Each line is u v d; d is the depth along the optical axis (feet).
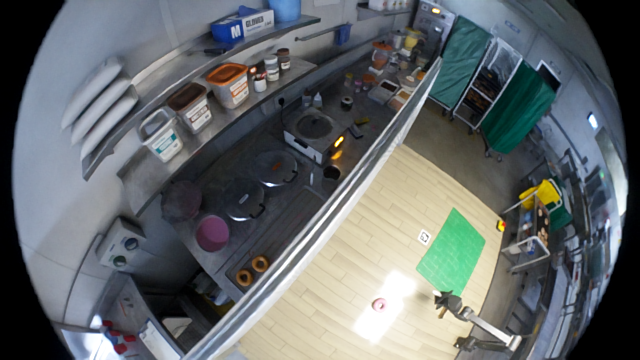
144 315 2.053
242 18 1.701
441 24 6.311
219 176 3.787
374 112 4.996
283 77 2.908
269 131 4.449
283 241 3.208
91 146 0.885
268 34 1.922
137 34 1.074
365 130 4.627
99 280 1.597
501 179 7.863
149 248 2.850
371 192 4.326
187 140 2.186
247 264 2.945
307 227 1.194
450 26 6.074
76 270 1.041
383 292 3.236
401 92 5.512
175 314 3.434
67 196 0.931
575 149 7.188
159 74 1.518
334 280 3.351
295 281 3.304
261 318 2.873
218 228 3.248
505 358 2.816
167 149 1.895
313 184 3.823
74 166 0.993
